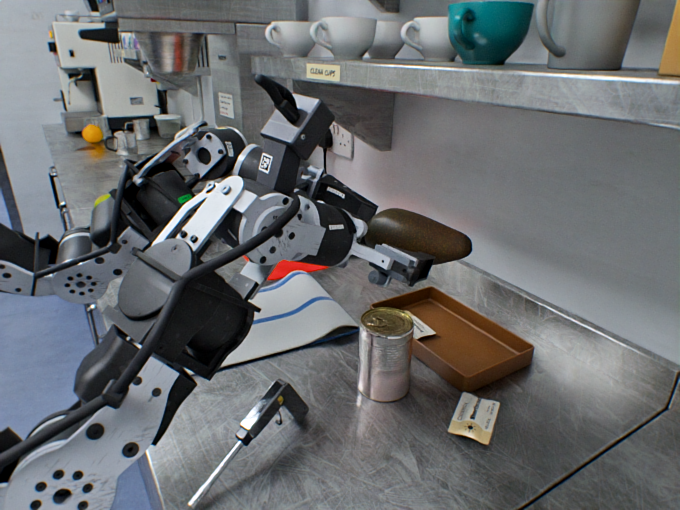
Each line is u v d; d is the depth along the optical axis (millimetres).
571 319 755
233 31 1148
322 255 410
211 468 551
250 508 504
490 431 599
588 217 719
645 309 674
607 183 684
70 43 2433
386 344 618
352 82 688
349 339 799
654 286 658
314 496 518
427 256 462
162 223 546
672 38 367
